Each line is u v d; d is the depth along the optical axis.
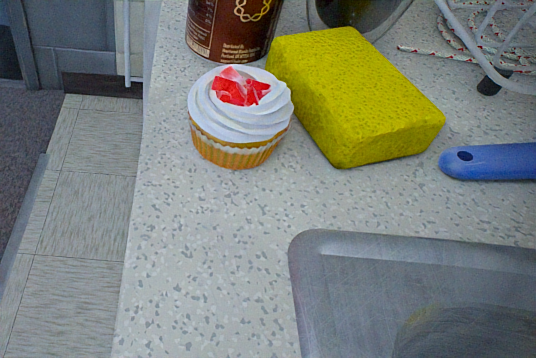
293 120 0.315
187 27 0.364
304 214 0.260
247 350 0.206
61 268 1.198
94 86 1.673
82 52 1.568
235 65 0.285
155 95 0.330
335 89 0.285
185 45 0.377
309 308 0.217
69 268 1.199
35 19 1.486
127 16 0.867
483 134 0.310
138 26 1.471
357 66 0.303
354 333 0.211
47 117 1.605
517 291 0.229
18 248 1.236
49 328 1.089
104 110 1.640
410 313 0.218
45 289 1.157
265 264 0.237
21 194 1.364
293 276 0.230
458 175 0.276
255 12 0.322
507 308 0.223
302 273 0.229
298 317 0.216
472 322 0.232
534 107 0.331
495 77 0.317
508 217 0.262
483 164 0.272
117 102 1.674
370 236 0.246
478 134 0.310
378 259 0.238
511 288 0.230
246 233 0.249
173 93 0.333
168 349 0.205
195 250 0.241
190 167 0.282
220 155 0.271
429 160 0.292
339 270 0.233
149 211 0.258
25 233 1.269
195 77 0.347
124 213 1.325
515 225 0.259
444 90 0.343
